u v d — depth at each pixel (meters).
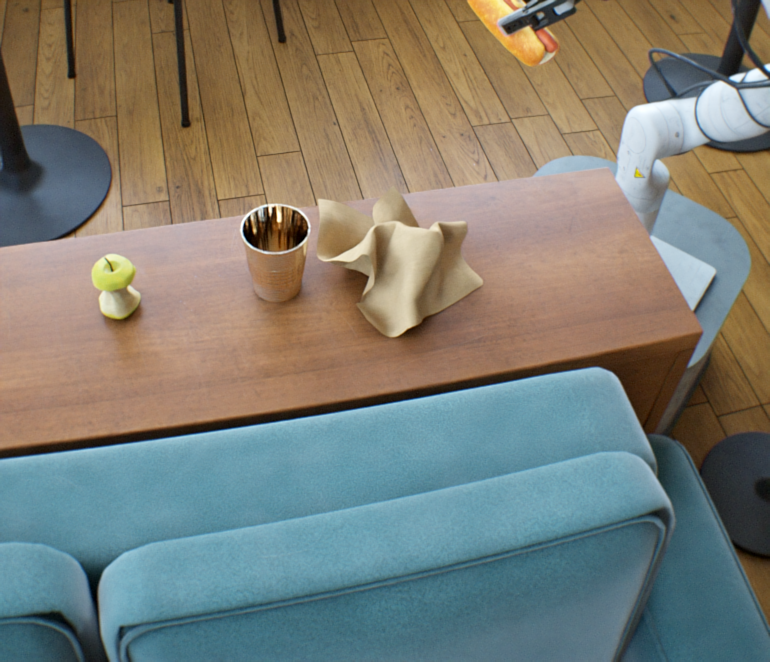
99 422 0.934
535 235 1.140
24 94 2.493
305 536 0.738
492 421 0.870
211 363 0.993
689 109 1.439
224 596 0.692
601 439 0.856
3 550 0.722
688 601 0.910
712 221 1.767
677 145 1.463
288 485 0.817
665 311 1.055
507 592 0.727
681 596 0.915
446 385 0.984
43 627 0.689
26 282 1.066
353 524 0.748
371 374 0.987
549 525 0.741
